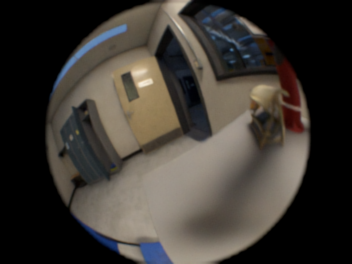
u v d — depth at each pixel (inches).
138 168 62.01
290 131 4.36
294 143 2.82
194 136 79.00
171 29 22.51
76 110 32.70
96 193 38.69
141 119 69.89
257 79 13.10
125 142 78.62
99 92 54.97
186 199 5.85
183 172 8.88
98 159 52.11
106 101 61.35
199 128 91.07
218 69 23.81
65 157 37.16
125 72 53.21
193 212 4.56
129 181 49.94
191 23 13.83
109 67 51.12
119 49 43.27
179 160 10.95
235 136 10.79
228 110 29.72
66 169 34.90
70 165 43.12
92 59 27.65
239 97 22.45
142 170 58.37
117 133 73.39
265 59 26.92
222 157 8.63
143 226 19.57
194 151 11.56
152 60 58.32
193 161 9.91
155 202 6.20
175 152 66.87
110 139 71.16
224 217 3.25
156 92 68.66
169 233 3.17
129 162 74.90
